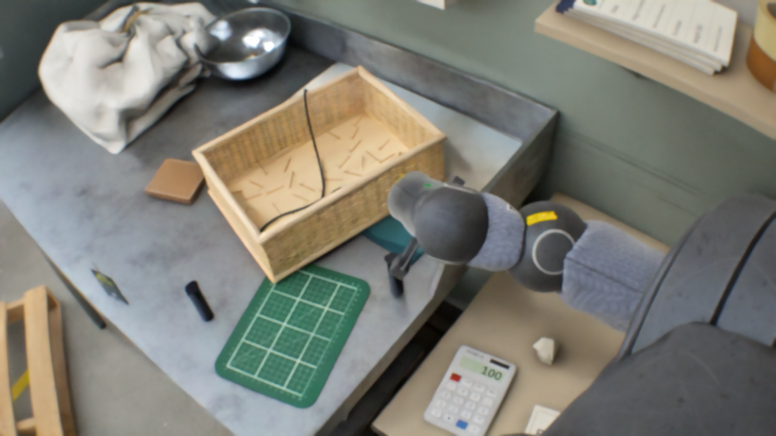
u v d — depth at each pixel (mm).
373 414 1666
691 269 194
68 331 2036
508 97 1168
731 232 196
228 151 1147
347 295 1027
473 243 601
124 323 1024
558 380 1010
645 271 580
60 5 1543
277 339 985
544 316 1089
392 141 1232
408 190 725
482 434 951
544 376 1017
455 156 1202
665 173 1057
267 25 1458
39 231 1177
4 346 1861
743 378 147
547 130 1120
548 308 1098
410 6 1186
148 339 1001
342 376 940
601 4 732
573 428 172
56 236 1163
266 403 919
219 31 1444
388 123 1231
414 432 976
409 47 1268
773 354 151
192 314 1028
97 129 1287
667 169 1048
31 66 1562
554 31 751
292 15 1408
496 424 973
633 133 1049
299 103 1172
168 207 1185
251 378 944
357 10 1286
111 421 1813
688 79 673
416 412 998
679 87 682
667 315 192
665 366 169
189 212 1172
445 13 1143
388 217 1122
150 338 1002
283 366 954
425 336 1943
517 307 1106
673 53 694
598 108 1065
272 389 930
